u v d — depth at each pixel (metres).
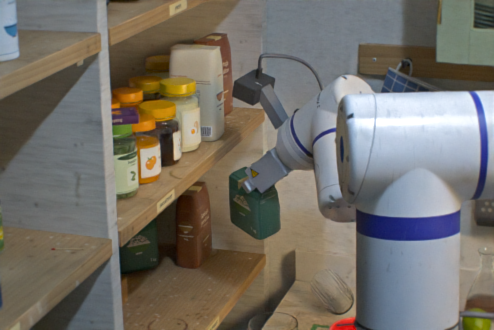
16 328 1.329
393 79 2.147
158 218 2.416
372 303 1.201
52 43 1.423
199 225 2.262
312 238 2.361
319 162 1.765
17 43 1.338
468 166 1.158
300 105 2.278
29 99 1.558
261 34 2.213
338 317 2.188
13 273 1.466
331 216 1.761
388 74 2.153
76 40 1.438
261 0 2.191
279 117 1.902
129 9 1.660
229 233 2.372
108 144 1.554
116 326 1.634
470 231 2.245
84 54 1.447
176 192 1.817
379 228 1.180
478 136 1.154
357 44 2.200
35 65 1.322
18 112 1.570
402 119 1.157
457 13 1.790
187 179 1.861
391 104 1.170
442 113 1.162
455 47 1.808
